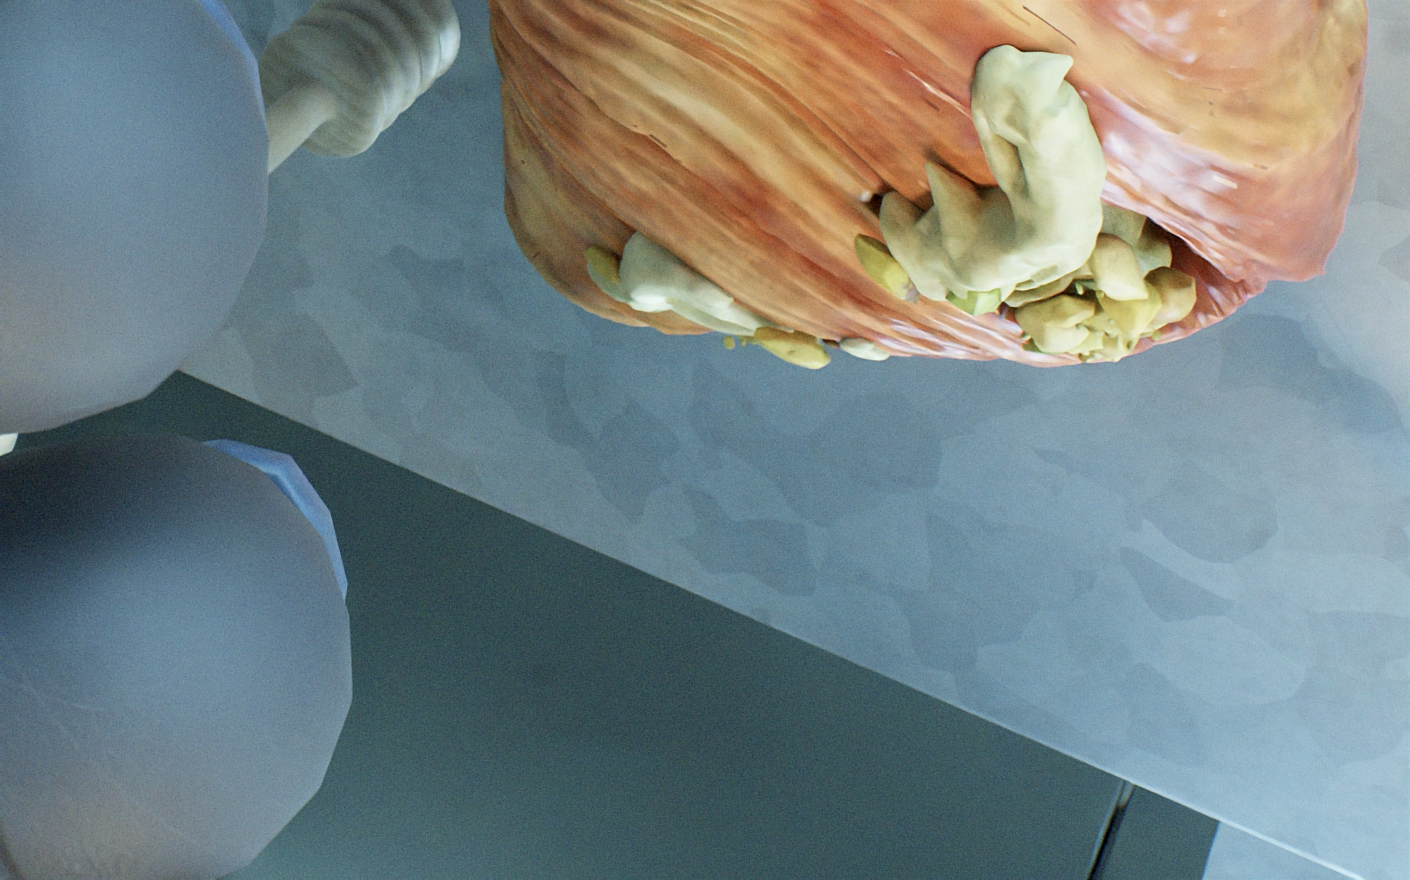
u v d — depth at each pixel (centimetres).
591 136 24.2
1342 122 21.5
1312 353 27.7
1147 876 44.7
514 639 49.2
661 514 35.0
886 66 20.3
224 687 8.8
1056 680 32.4
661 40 22.4
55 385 7.7
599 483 35.4
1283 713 30.5
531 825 45.1
